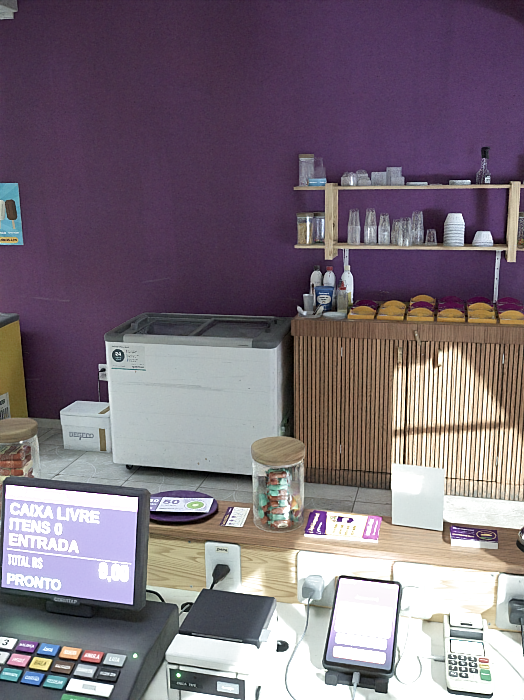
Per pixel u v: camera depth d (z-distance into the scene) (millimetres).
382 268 4559
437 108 4273
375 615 1396
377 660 1313
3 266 5194
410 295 4555
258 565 1544
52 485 1394
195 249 4823
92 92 4750
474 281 4444
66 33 4703
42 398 5363
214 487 4343
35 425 1695
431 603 1461
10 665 1283
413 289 4542
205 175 4695
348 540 1502
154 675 1332
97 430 4878
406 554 1450
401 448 4206
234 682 1176
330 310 4437
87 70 4724
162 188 4783
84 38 4682
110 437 4887
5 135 4963
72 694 1225
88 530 1372
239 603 1326
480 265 4414
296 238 4646
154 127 4704
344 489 4289
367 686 1290
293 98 4456
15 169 5002
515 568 1402
